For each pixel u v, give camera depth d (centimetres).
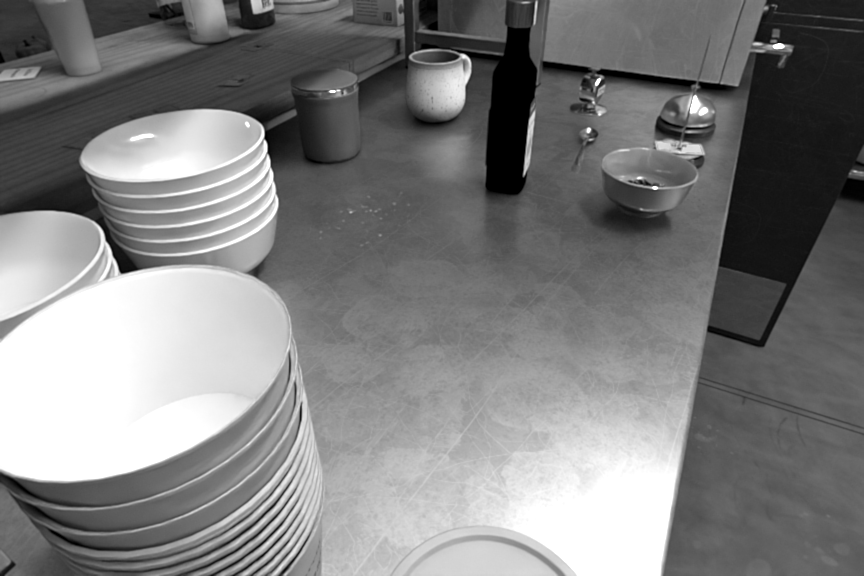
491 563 30.1
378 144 80.9
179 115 53.8
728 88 99.3
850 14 122.6
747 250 161.2
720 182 70.8
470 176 72.6
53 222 44.3
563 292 53.1
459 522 34.8
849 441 147.7
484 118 88.7
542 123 86.8
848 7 122.1
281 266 56.8
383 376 44.7
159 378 27.5
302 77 72.9
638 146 79.7
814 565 122.0
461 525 34.7
